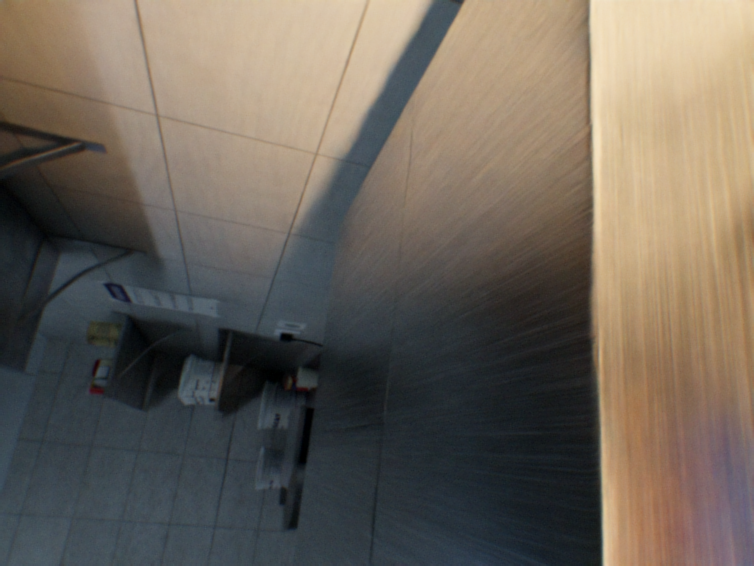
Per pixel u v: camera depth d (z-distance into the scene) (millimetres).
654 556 169
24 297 1086
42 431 2426
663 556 170
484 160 308
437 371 319
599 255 195
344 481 493
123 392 1984
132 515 2437
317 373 2060
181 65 579
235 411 2678
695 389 191
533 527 199
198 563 2460
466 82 364
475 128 332
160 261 1235
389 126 646
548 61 254
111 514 2416
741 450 189
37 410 2442
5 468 2351
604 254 195
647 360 188
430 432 313
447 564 261
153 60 576
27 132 739
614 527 168
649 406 183
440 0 464
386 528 357
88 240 1147
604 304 189
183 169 802
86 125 713
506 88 297
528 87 270
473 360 274
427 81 465
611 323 188
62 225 1077
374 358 468
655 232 205
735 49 248
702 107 231
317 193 832
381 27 499
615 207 203
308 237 1007
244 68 573
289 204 879
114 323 2001
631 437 178
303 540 635
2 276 978
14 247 1004
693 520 176
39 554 2305
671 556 171
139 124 697
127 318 1810
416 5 471
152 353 2491
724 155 227
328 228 957
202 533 2497
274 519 2598
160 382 2616
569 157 221
